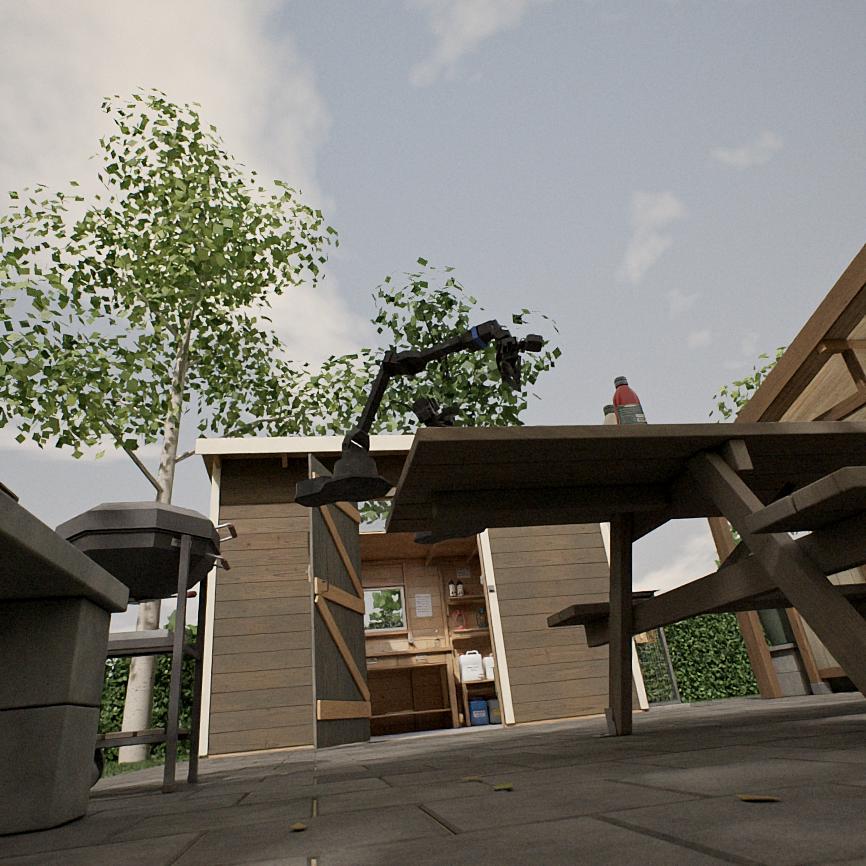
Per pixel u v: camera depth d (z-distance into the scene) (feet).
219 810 3.548
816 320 15.392
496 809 2.516
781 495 6.387
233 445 17.137
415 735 17.494
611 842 1.726
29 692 3.712
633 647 17.385
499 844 1.850
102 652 4.317
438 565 27.404
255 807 3.512
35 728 3.636
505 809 2.491
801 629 16.955
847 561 4.077
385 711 24.635
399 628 26.063
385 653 23.504
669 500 6.075
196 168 27.417
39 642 3.839
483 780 3.712
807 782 2.394
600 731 8.427
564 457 5.269
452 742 9.966
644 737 6.166
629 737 6.426
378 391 6.150
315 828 2.506
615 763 3.903
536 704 16.347
